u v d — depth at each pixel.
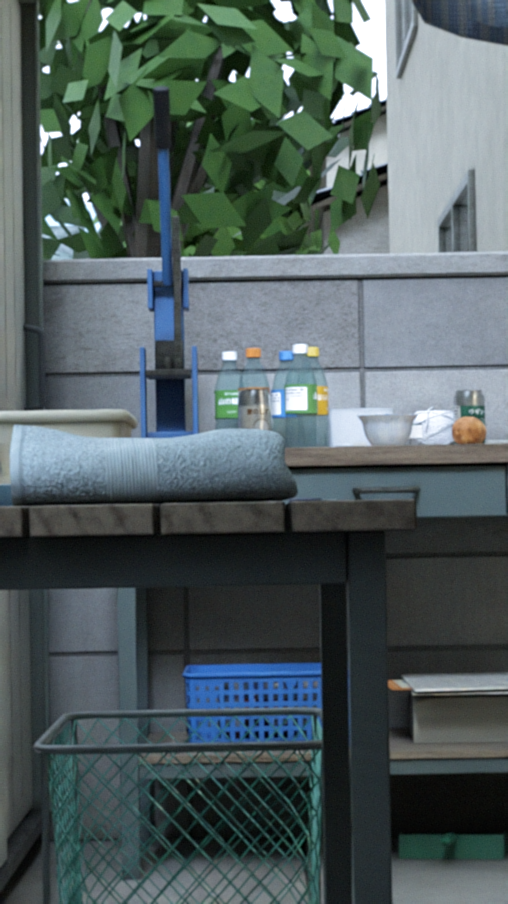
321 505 1.471
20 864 4.608
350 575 1.510
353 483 4.412
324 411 4.722
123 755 4.396
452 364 4.949
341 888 2.155
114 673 4.929
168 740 4.698
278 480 1.582
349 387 4.947
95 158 7.258
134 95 6.279
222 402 4.797
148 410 4.945
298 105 7.355
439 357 4.949
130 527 1.470
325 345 4.950
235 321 4.951
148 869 4.513
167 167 4.525
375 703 1.507
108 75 6.529
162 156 4.512
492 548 4.937
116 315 4.950
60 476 1.564
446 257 4.944
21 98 4.919
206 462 1.575
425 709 4.552
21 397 4.804
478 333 4.951
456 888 4.216
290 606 4.933
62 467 1.566
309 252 10.136
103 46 6.520
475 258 4.944
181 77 6.270
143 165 6.664
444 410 4.835
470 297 4.953
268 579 1.513
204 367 4.948
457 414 4.741
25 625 4.799
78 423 2.008
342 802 2.157
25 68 4.933
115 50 6.186
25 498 1.567
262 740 4.491
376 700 1.507
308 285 4.954
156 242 6.639
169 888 4.277
